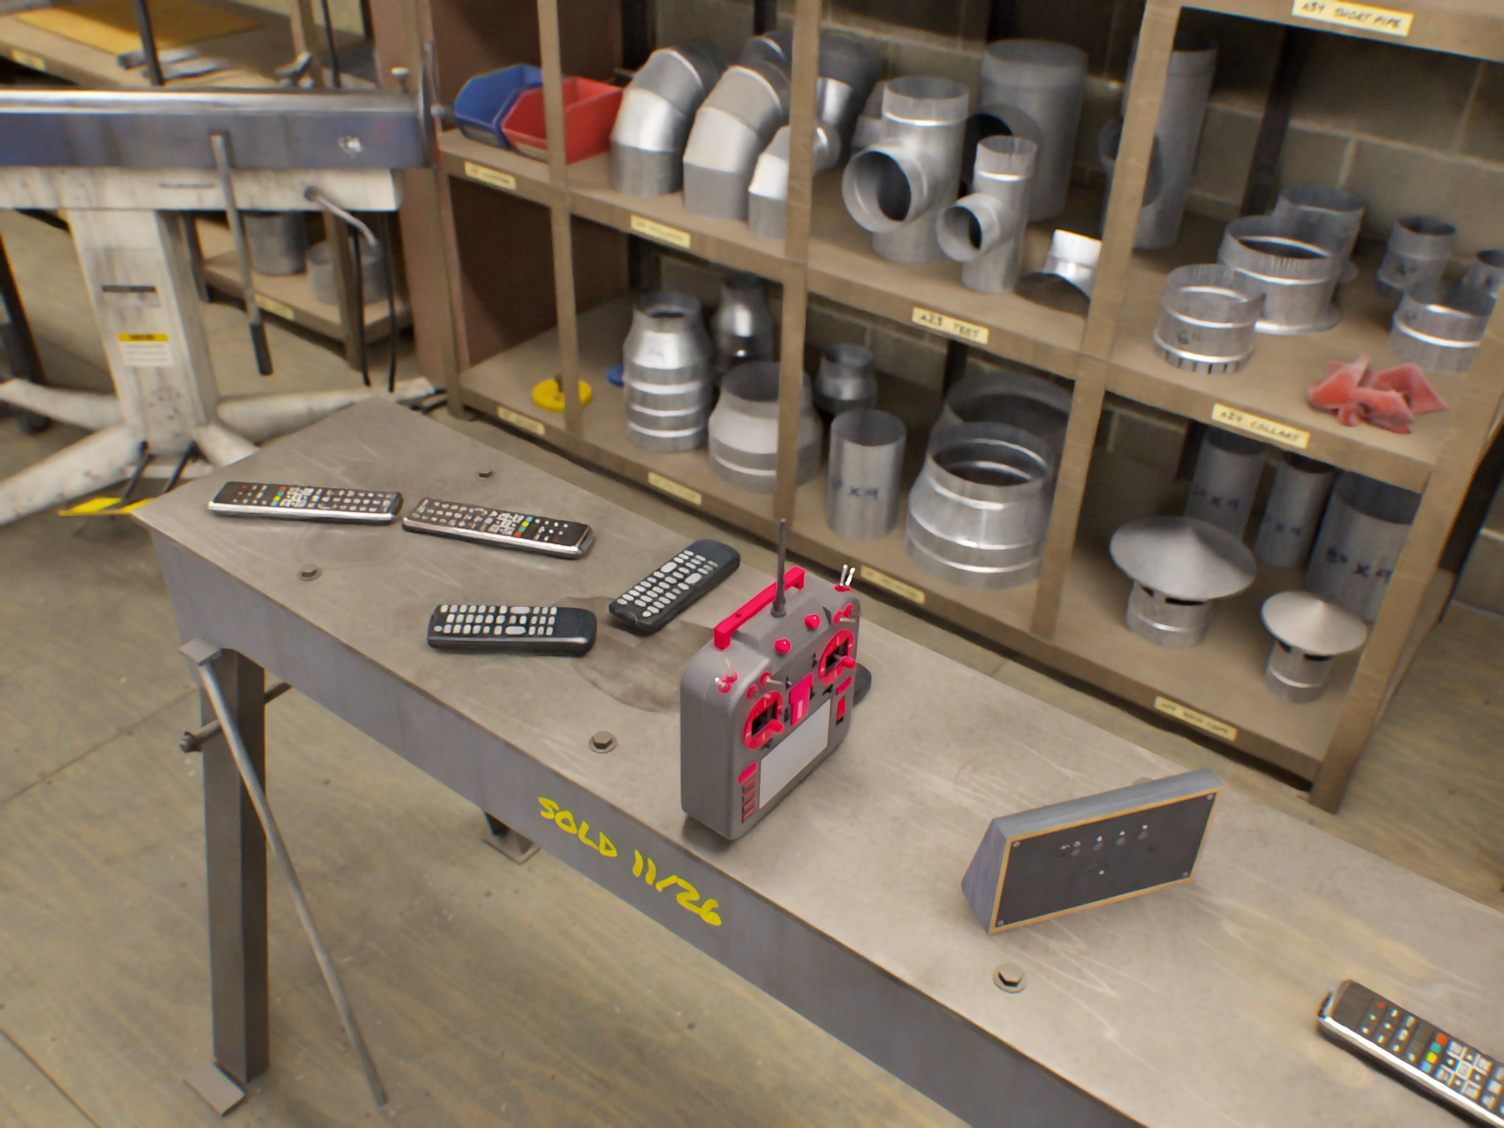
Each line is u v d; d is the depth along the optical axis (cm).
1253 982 100.8
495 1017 197.4
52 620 270.1
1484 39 168.6
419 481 154.6
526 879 218.7
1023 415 322.3
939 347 338.9
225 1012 183.4
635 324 299.0
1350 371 207.7
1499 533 274.9
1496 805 238.0
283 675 146.1
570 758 118.4
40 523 297.8
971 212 241.6
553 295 374.7
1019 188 231.7
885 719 123.6
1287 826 113.9
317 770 237.7
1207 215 281.5
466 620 130.1
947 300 239.2
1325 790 233.5
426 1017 197.1
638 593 134.4
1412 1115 92.2
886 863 109.4
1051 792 116.5
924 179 237.6
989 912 102.5
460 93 298.0
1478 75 240.4
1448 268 257.7
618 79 343.9
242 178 261.4
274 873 218.4
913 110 236.4
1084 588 270.9
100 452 287.0
